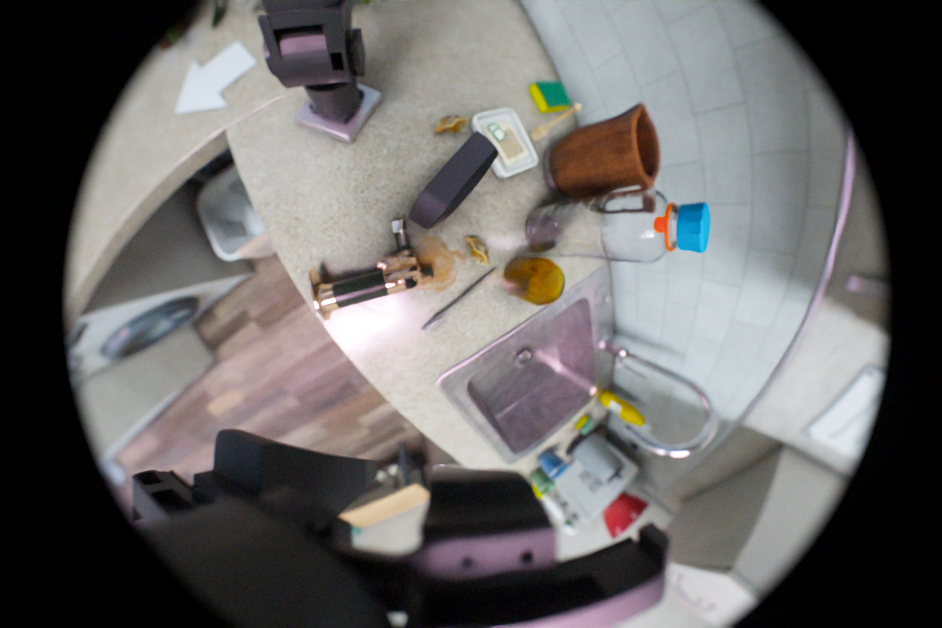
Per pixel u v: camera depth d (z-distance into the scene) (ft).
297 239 0.640
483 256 0.920
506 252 1.064
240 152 0.415
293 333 2.965
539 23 0.641
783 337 0.446
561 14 0.518
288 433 3.210
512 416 2.158
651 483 2.079
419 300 0.937
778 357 0.481
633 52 0.462
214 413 2.267
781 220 0.342
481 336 1.137
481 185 0.908
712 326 0.874
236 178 1.520
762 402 0.590
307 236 0.656
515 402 2.275
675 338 1.188
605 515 1.931
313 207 0.636
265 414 2.900
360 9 0.355
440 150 0.782
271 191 0.535
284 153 0.511
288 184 0.561
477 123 0.742
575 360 2.091
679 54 0.320
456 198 0.591
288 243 0.626
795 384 0.384
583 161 0.750
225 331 2.291
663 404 1.505
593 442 2.076
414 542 2.787
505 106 0.824
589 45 0.583
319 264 0.707
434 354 1.043
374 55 0.500
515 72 0.772
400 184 0.761
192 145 0.280
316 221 0.657
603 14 0.392
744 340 0.679
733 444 0.806
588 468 1.922
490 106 0.796
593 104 0.850
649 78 0.507
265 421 2.914
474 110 0.775
